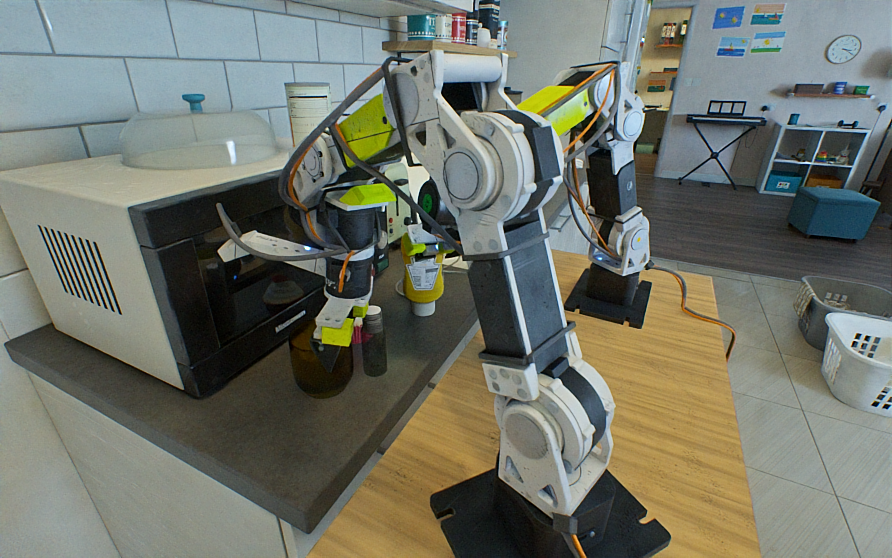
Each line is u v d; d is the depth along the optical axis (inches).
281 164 24.76
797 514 54.17
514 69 80.29
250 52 37.12
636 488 16.70
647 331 26.85
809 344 87.92
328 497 17.46
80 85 26.83
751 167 209.58
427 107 11.39
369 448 19.88
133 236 17.89
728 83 201.29
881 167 188.41
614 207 26.10
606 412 12.57
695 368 23.52
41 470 29.42
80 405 24.93
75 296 23.02
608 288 29.15
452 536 14.58
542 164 10.77
